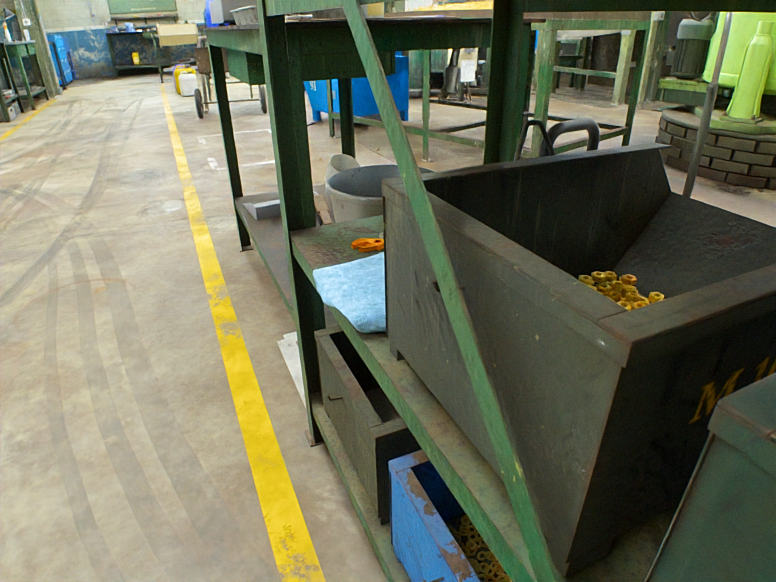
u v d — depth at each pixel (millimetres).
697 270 579
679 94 3193
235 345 1452
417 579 654
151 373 1341
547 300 281
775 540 181
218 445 1107
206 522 931
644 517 338
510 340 328
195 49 4647
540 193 554
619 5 666
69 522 928
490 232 349
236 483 1013
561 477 306
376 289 625
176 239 2181
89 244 2159
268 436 1129
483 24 927
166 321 1577
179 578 832
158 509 957
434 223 339
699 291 269
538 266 300
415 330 477
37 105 6727
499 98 950
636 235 654
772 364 316
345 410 837
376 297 607
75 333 1524
